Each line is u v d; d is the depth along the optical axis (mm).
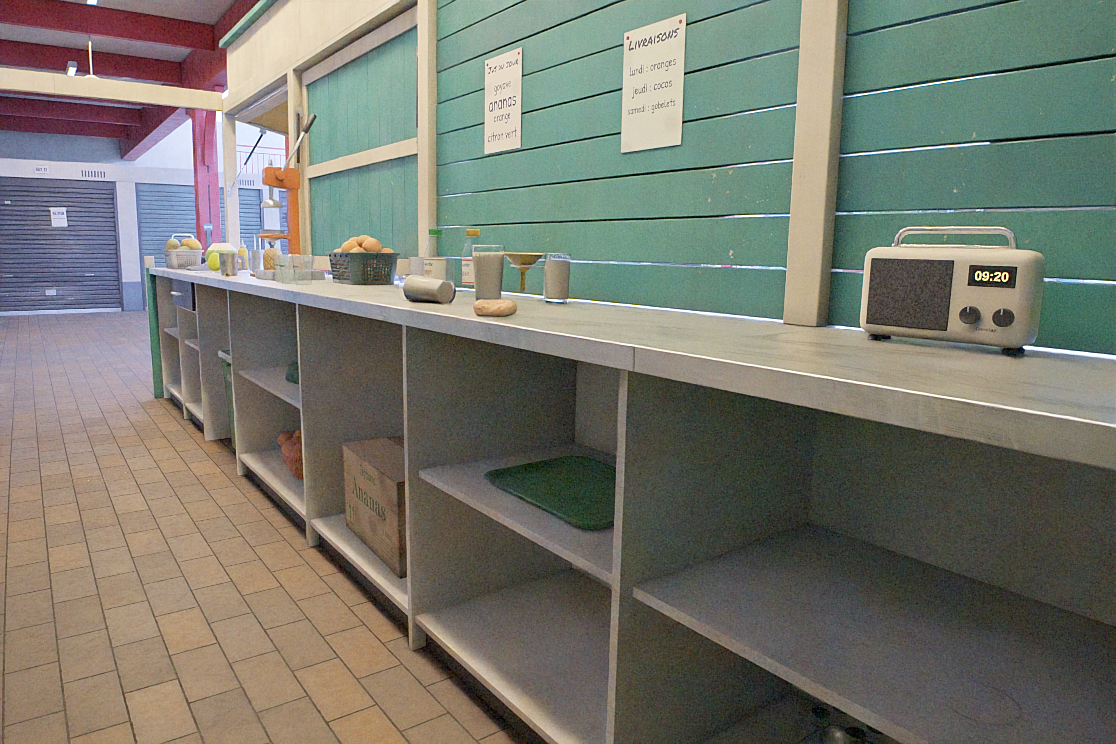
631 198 1825
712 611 1125
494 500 1618
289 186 3444
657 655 1279
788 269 1435
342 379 2545
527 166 2170
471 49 2365
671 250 1732
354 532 2424
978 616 1112
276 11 4003
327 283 2842
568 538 1410
